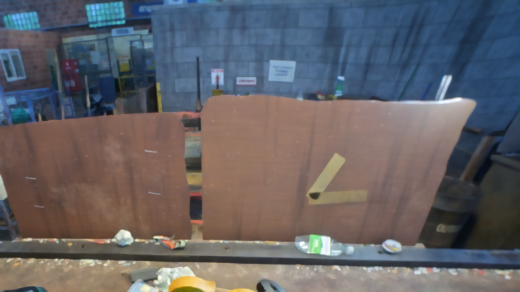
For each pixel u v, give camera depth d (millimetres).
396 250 1062
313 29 3300
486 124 3710
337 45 3372
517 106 3558
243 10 3262
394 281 1008
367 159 968
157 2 10476
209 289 876
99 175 1109
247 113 935
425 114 860
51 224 1255
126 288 1054
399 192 1018
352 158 974
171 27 3454
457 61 3324
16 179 1146
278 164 1020
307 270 1084
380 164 971
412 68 3416
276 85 3770
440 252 1074
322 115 908
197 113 2387
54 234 1284
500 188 2011
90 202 1179
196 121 4200
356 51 3384
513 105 3554
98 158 1070
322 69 3567
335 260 1080
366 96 3693
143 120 979
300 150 983
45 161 1093
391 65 3426
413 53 3320
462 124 862
